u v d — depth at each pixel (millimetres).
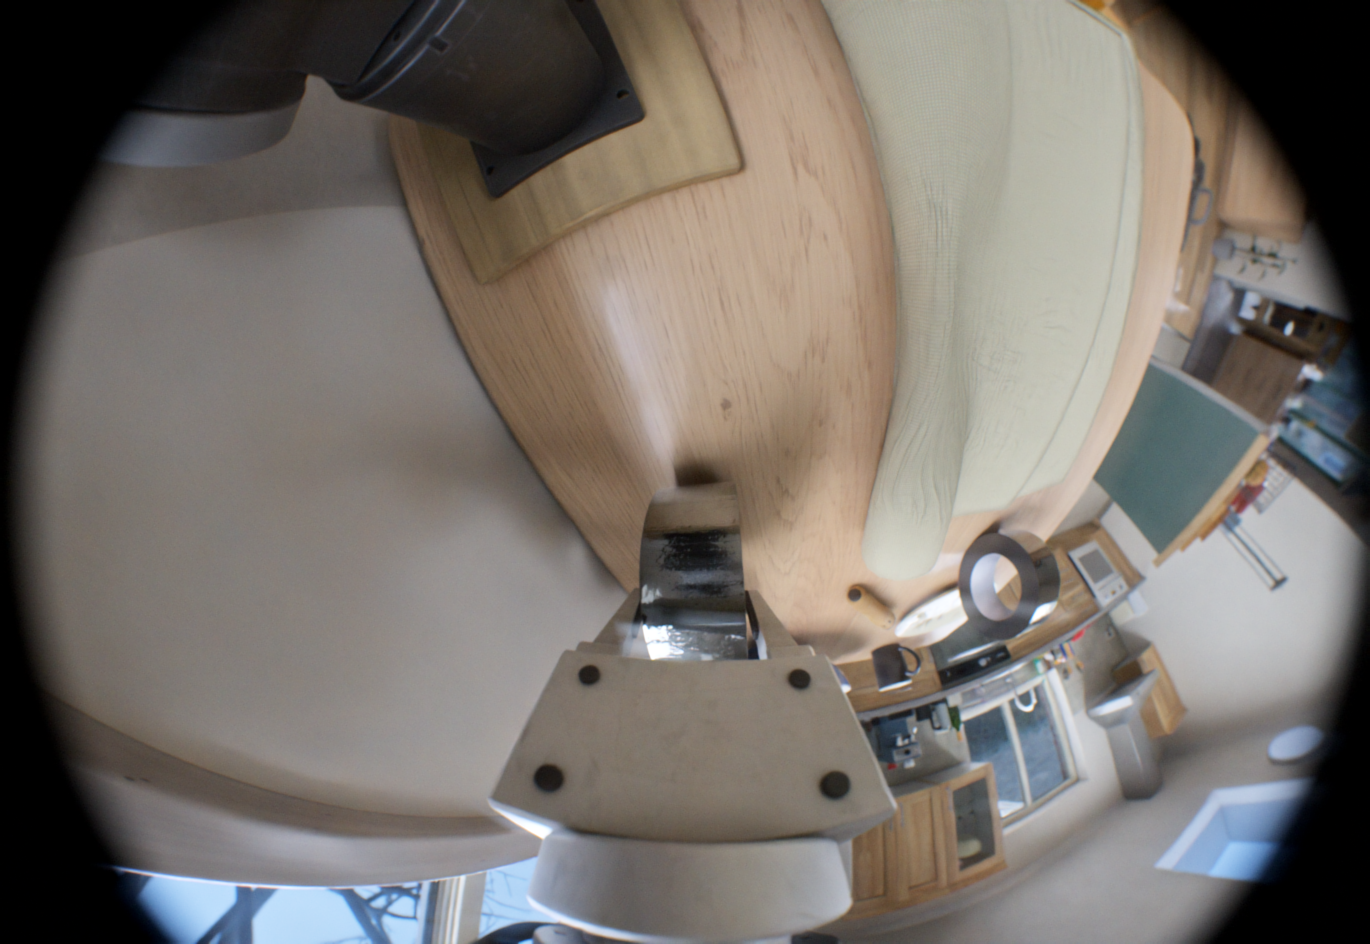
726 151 62
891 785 983
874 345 123
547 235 87
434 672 101
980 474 160
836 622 378
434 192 61
